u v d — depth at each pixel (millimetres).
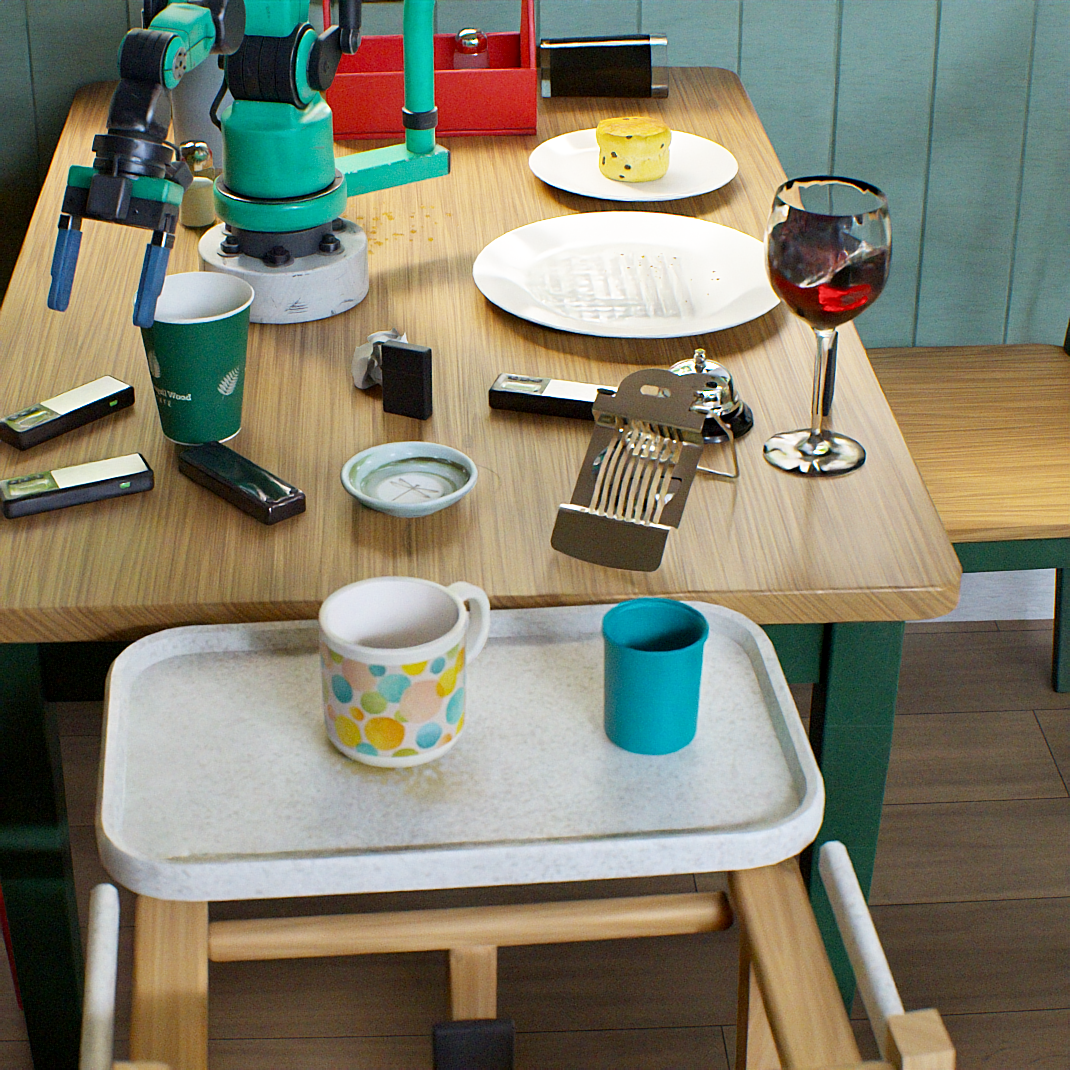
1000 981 2291
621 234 2027
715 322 1851
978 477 2264
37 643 1584
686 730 1364
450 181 2178
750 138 2269
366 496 1595
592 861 1274
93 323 1917
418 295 1947
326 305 1902
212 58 2113
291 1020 2282
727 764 1357
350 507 1631
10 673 1590
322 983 2330
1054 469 2275
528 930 1291
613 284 1940
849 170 2573
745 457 1681
